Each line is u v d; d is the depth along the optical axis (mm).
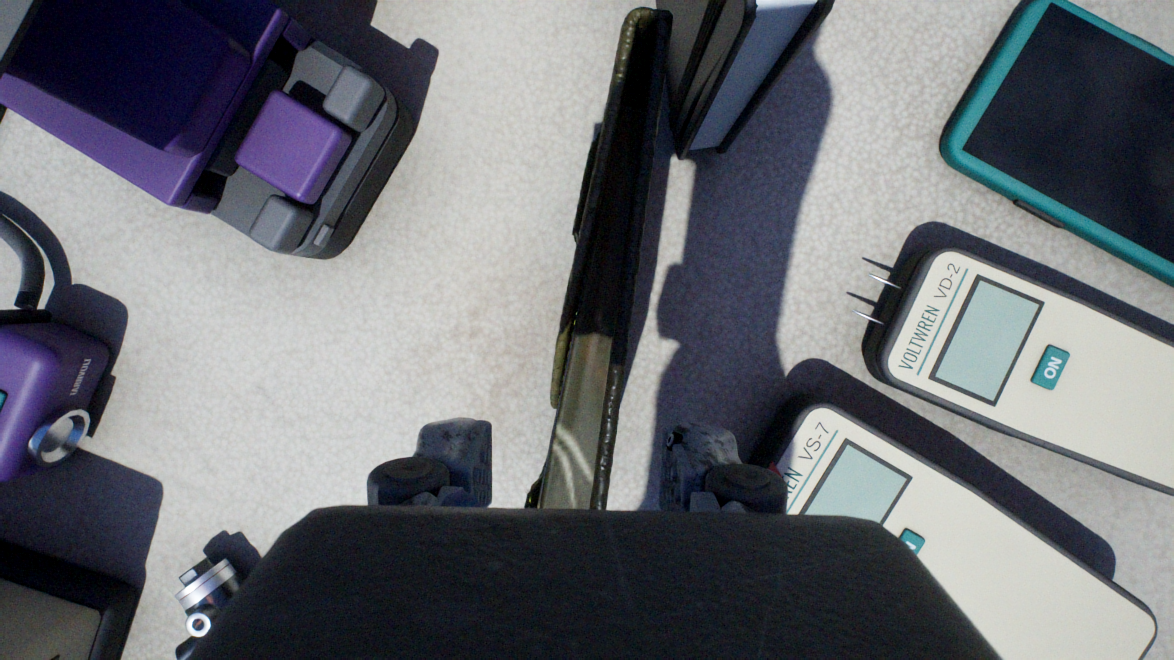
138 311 327
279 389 326
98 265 327
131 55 219
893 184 310
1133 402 284
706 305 316
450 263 320
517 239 318
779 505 112
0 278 329
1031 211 301
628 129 175
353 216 305
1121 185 295
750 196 313
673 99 294
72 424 316
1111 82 293
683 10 239
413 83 318
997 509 283
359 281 322
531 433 321
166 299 326
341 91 256
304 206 275
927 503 284
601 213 175
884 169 310
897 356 287
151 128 229
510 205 318
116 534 332
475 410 322
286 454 327
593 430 178
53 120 251
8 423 291
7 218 318
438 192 319
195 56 228
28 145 326
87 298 328
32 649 276
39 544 333
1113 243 297
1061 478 312
